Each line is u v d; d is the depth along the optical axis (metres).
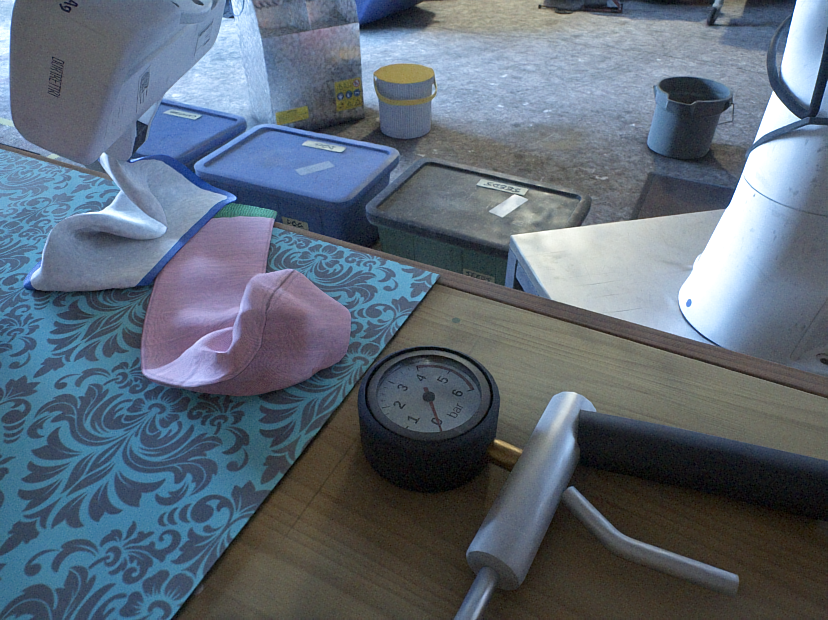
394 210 1.714
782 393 0.333
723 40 3.875
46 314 0.382
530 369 0.348
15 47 0.267
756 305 0.527
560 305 0.392
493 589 0.234
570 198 1.766
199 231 0.452
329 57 2.657
